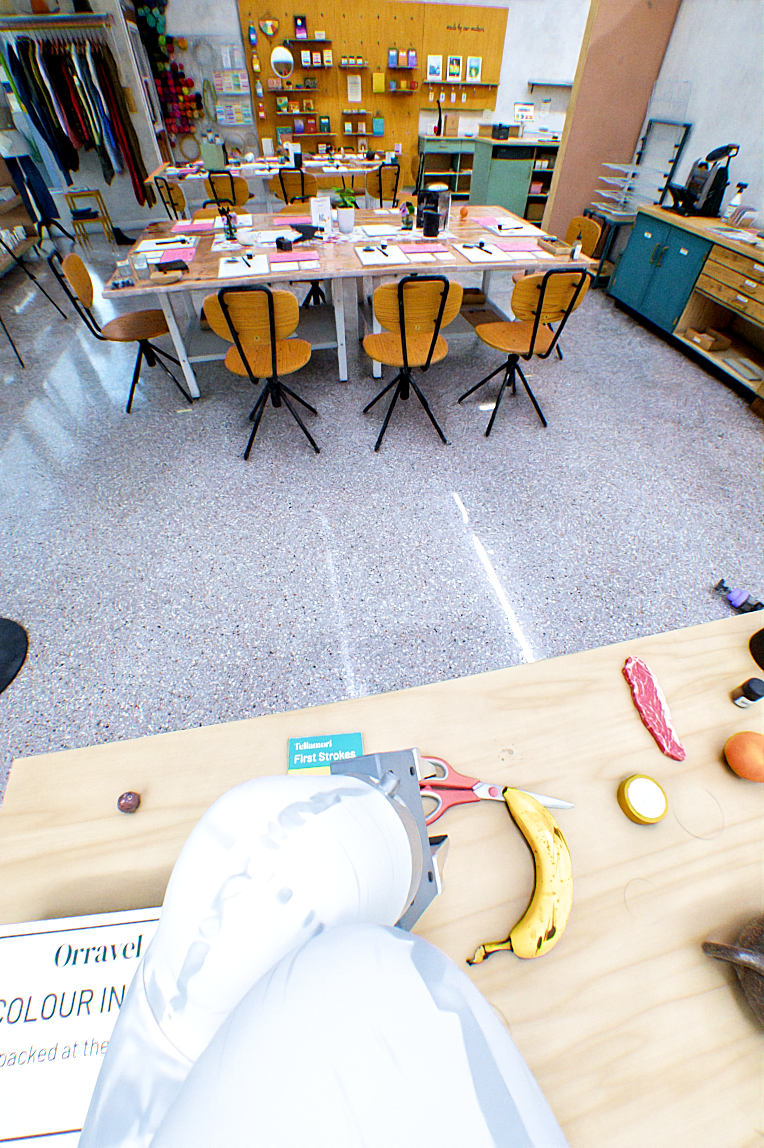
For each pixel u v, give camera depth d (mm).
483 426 2481
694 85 3110
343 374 2736
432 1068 67
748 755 469
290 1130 59
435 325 1800
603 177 3748
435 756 516
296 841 137
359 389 2726
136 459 2258
